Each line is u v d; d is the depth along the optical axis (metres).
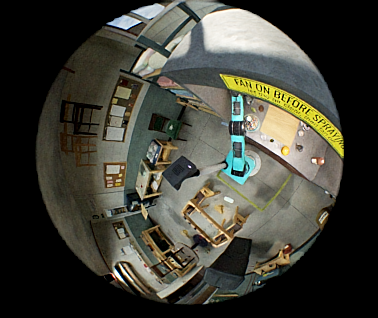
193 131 2.422
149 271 1.439
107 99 1.223
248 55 0.097
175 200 2.770
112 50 0.676
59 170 0.724
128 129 1.877
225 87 0.220
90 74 0.697
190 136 2.477
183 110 2.625
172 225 2.873
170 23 0.311
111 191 2.247
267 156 1.378
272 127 0.705
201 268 1.936
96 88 0.946
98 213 2.095
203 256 1.980
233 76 0.149
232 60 0.119
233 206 1.708
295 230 0.708
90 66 0.596
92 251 0.767
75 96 0.695
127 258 1.611
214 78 0.198
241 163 0.630
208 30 0.142
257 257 1.034
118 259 1.368
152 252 2.329
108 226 2.348
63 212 0.485
